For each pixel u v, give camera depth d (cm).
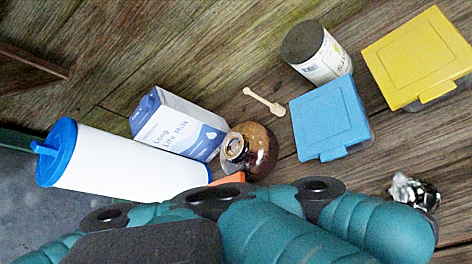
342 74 53.2
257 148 57.0
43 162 53.2
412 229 7.1
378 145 47.9
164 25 58.5
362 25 56.6
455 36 39.1
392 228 7.2
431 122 44.0
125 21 57.0
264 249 6.8
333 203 8.4
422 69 40.4
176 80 72.0
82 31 57.9
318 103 49.2
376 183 46.3
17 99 70.6
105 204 83.8
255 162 56.6
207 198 9.1
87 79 67.7
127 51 62.6
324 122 47.4
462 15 45.9
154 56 65.6
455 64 38.1
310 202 8.4
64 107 74.3
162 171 60.4
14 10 52.2
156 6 55.2
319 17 61.7
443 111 43.5
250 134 58.8
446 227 39.1
